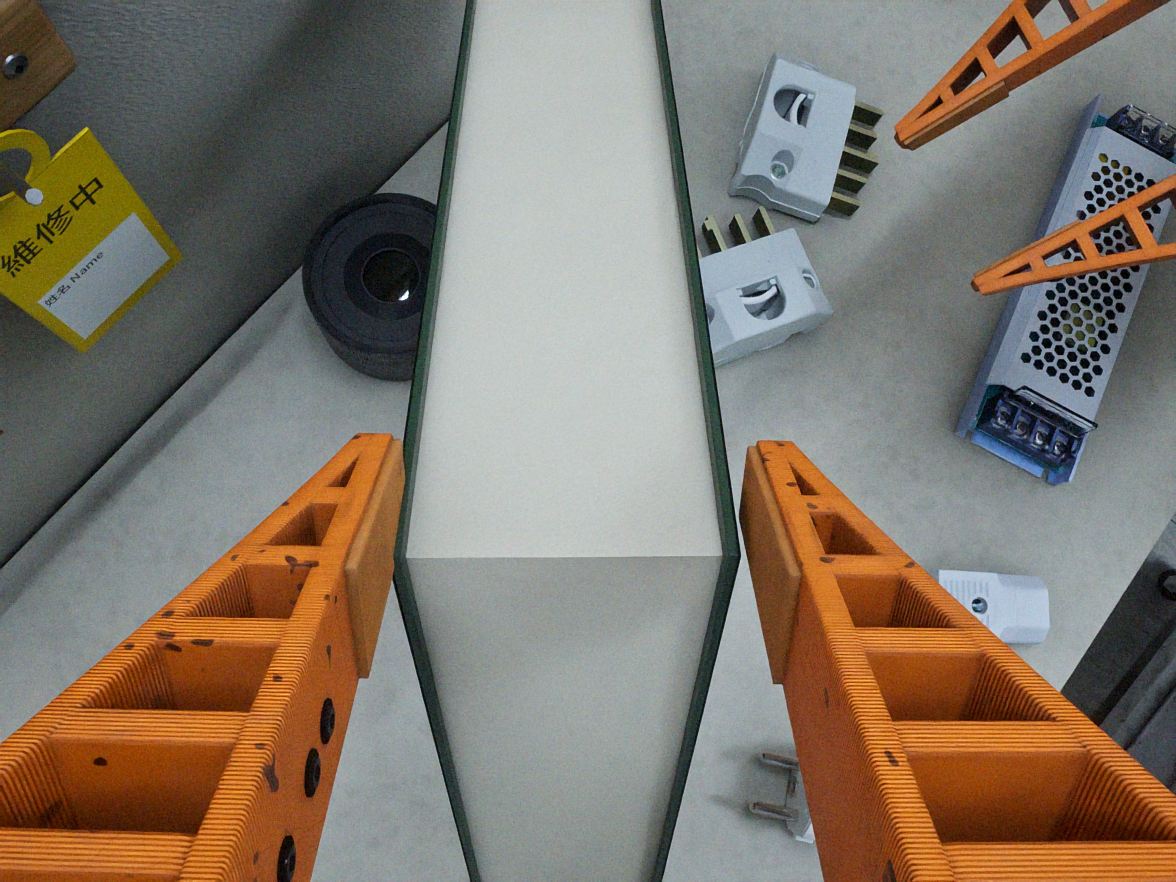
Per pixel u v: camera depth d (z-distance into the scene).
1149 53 0.493
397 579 0.105
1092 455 0.442
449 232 0.143
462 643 0.120
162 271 0.280
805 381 0.434
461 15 0.383
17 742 0.064
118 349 0.343
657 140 0.159
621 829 0.172
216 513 0.393
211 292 0.372
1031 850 0.058
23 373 0.304
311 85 0.328
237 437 0.400
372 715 0.384
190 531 0.390
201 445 0.398
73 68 0.214
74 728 0.065
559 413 0.120
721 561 0.107
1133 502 0.440
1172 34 0.498
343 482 0.099
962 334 0.447
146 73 0.255
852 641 0.076
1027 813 0.069
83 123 0.248
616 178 0.152
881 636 0.076
